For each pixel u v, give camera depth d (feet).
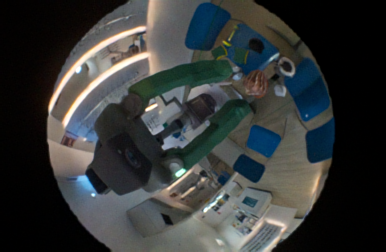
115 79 1.955
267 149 2.310
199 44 1.235
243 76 1.095
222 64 0.172
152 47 2.070
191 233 5.574
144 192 7.984
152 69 3.196
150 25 0.987
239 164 2.886
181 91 6.885
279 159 2.951
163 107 7.118
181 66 0.178
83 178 1.309
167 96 6.176
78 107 0.999
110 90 2.114
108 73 1.611
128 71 2.160
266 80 0.747
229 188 9.514
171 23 1.279
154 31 1.357
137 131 0.195
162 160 0.223
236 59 0.909
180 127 1.690
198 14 0.408
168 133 1.394
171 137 15.889
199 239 4.596
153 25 1.049
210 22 0.620
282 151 2.646
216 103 2.003
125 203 3.770
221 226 10.258
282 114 2.074
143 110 0.219
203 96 2.044
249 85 0.906
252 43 0.376
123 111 0.165
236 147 5.668
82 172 1.366
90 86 1.216
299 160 1.550
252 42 0.365
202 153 0.248
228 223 10.128
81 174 1.208
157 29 1.325
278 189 3.328
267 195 4.151
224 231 8.182
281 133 2.448
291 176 2.091
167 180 0.200
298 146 1.604
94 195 1.472
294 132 1.730
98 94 1.693
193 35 0.963
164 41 2.089
